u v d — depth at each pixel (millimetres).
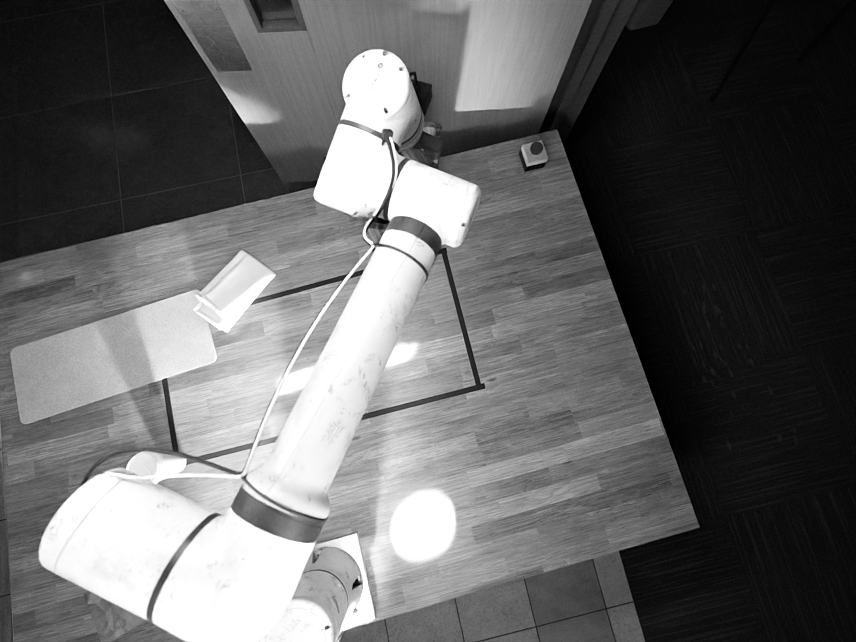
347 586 1107
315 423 531
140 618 1187
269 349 1334
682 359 2032
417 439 1280
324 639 912
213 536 494
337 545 1210
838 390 2001
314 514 509
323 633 914
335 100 1429
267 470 520
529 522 1234
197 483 1258
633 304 2085
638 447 1274
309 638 913
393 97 618
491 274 1380
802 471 1931
